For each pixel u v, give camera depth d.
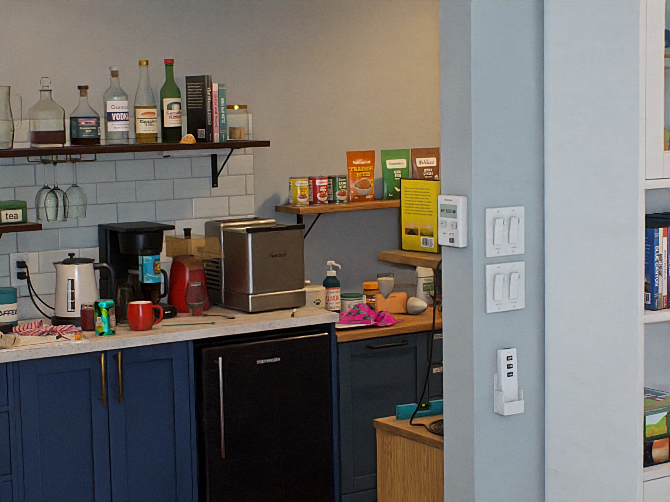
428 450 3.508
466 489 3.325
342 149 5.534
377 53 5.585
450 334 3.332
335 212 5.542
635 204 3.060
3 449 4.283
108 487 4.485
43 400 4.349
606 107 3.113
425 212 3.580
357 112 5.557
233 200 5.279
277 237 4.915
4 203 4.652
